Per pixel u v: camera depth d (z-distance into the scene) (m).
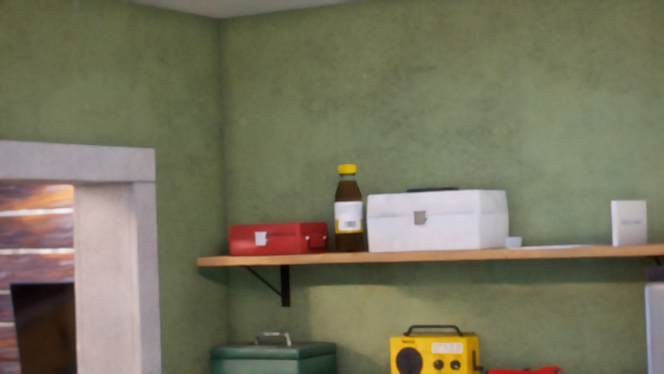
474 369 3.291
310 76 3.621
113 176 3.324
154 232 3.448
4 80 3.059
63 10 3.231
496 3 3.377
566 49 3.292
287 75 3.654
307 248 3.456
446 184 3.436
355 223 3.441
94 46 3.317
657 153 3.187
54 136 3.186
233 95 3.734
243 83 3.719
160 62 3.529
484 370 3.384
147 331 3.408
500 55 3.371
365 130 3.544
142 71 3.466
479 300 3.392
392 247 3.287
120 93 3.391
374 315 3.528
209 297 3.660
